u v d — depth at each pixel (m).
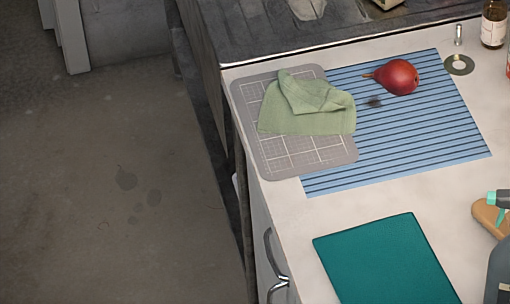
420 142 2.308
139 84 3.762
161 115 3.668
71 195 3.464
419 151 2.292
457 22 2.535
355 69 2.449
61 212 3.422
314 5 2.593
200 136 3.603
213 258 3.294
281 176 2.258
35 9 4.025
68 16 3.648
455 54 2.467
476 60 2.455
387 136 2.321
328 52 2.486
